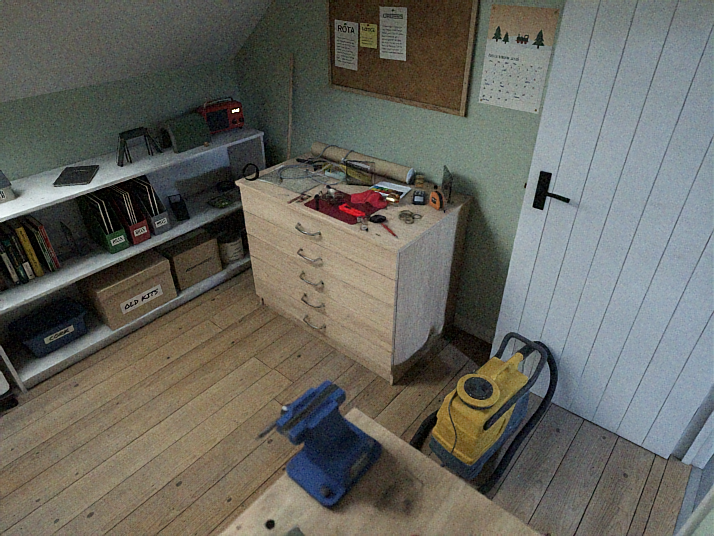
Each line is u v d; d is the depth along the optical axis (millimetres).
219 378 2337
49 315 2401
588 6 1428
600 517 1765
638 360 1837
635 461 1956
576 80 1537
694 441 1877
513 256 1977
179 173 2864
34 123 2211
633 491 1849
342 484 893
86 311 2658
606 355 1914
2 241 2078
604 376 1963
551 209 1784
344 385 2298
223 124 2730
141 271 2526
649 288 1689
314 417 900
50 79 2119
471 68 1948
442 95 2077
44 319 2375
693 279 1585
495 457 1973
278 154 3016
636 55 1408
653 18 1345
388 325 2077
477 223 2264
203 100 2831
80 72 2190
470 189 2207
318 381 2319
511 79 1866
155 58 2418
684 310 1648
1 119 2109
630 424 1988
